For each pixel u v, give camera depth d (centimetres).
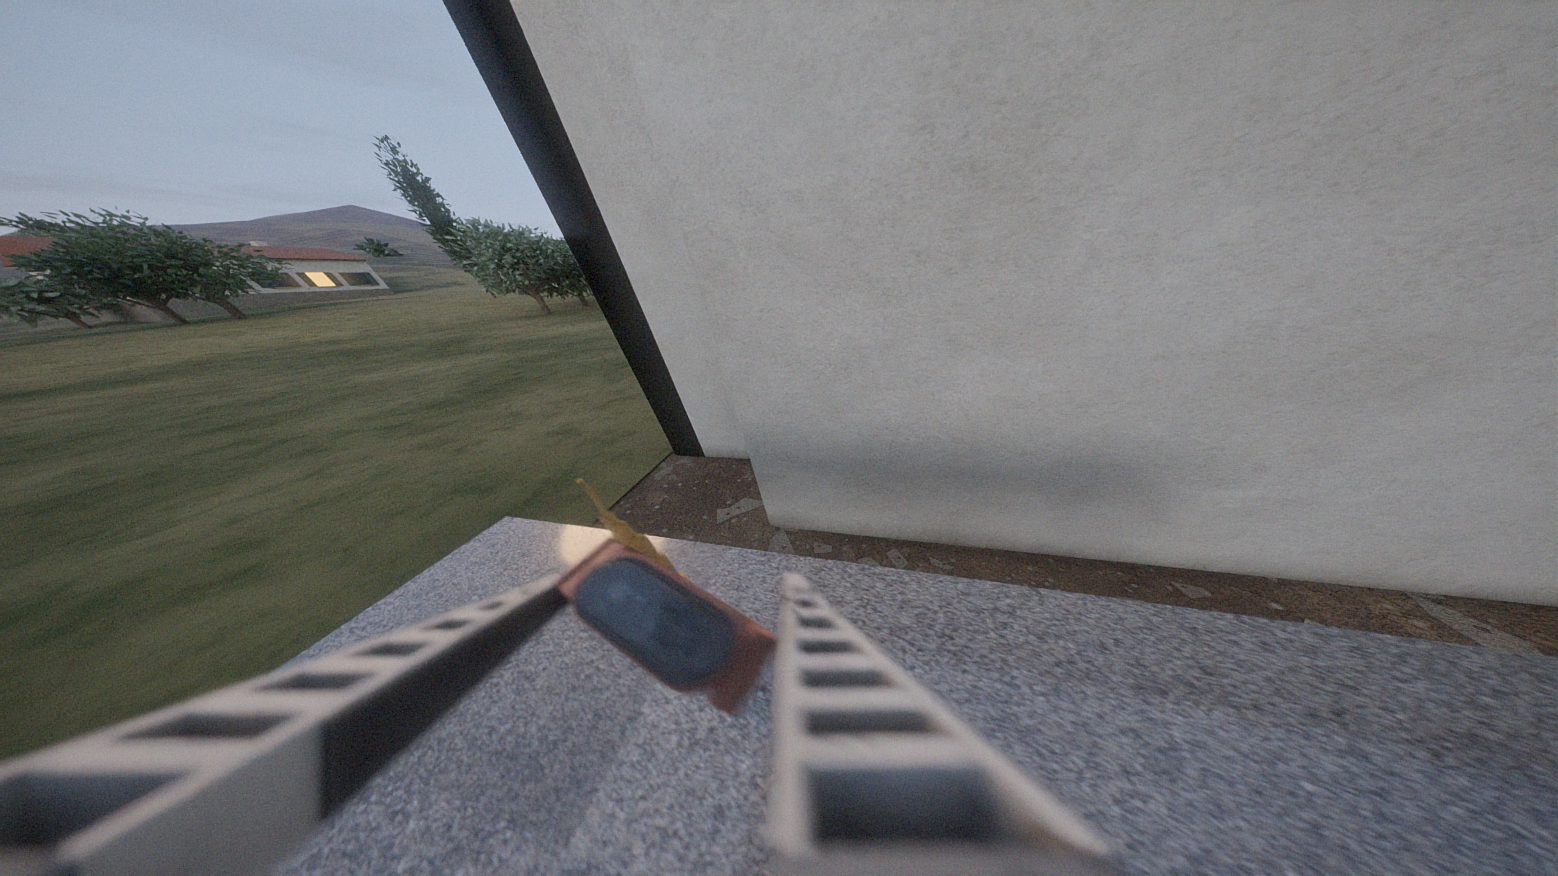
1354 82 36.8
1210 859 15.2
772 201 55.4
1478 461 61.0
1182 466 74.1
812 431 89.5
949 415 77.2
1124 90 40.3
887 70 43.0
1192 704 20.4
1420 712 19.2
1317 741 18.5
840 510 111.7
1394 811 16.1
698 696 23.0
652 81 48.3
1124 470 77.9
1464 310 47.6
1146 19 36.7
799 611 7.3
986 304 59.6
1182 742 18.9
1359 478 67.8
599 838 17.3
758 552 34.6
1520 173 38.7
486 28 83.0
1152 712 20.2
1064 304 57.1
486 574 34.9
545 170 102.3
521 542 39.1
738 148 51.6
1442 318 48.6
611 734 21.4
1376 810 16.1
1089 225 49.5
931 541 113.4
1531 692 19.6
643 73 47.9
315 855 17.6
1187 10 35.9
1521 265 43.6
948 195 50.4
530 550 37.7
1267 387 59.6
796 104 46.9
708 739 20.7
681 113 50.1
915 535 112.9
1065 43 38.9
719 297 68.8
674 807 18.2
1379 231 44.0
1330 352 54.2
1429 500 68.0
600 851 16.9
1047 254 52.9
